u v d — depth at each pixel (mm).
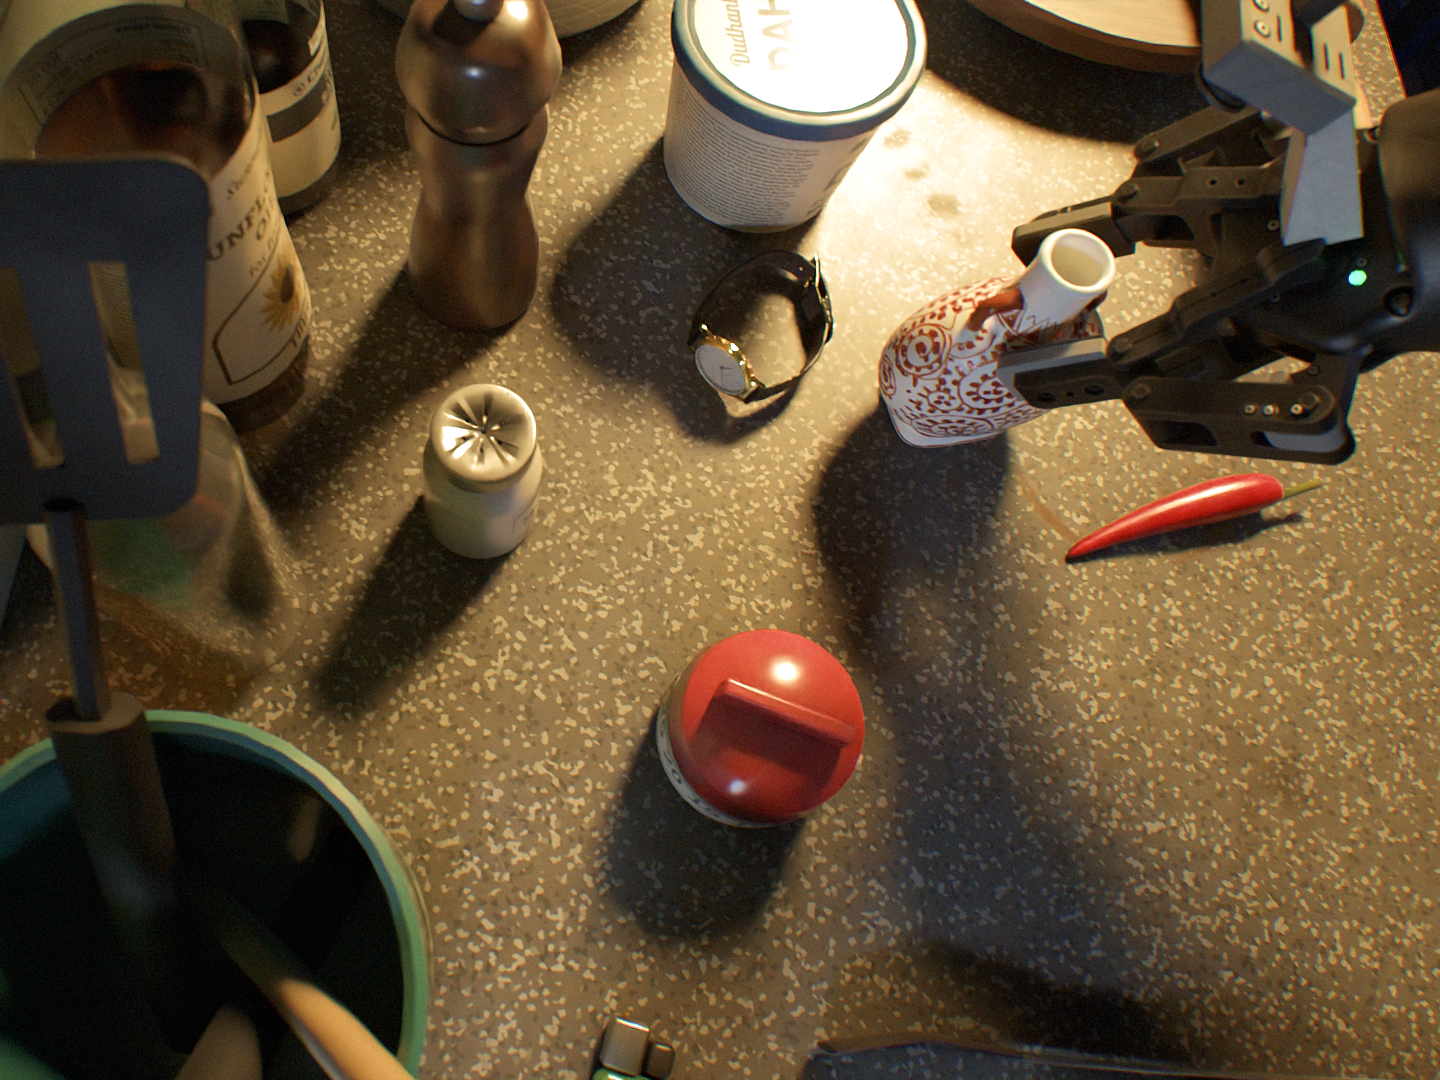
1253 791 398
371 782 404
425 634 426
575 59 538
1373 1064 357
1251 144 362
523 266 449
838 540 441
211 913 323
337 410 464
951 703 414
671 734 380
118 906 283
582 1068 365
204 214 188
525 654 423
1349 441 296
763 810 357
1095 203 389
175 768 327
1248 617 426
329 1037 244
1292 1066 359
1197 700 413
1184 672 417
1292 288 314
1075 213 389
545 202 505
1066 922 382
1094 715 411
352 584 434
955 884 388
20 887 305
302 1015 258
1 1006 294
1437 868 384
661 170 512
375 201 505
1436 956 371
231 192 325
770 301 484
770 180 453
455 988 376
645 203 504
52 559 231
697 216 502
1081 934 380
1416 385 467
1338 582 431
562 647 424
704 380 469
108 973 370
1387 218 301
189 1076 255
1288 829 392
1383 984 368
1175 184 362
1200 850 390
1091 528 442
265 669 421
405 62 350
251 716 414
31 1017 311
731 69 423
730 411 463
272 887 382
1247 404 306
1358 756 403
